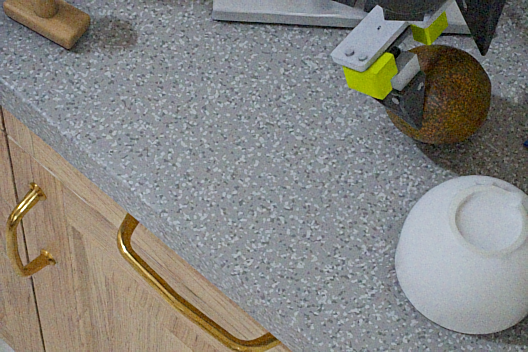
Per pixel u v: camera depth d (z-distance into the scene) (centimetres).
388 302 95.8
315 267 96.8
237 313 111.6
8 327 168.3
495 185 93.7
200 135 101.5
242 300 97.8
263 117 102.7
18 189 129.9
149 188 99.0
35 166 122.3
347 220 98.9
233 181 99.8
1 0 106.4
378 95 89.5
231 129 102.0
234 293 98.0
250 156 101.0
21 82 102.7
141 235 115.2
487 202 93.2
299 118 102.9
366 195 100.0
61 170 118.4
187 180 99.5
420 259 92.6
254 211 98.7
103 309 137.2
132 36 105.6
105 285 131.0
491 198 93.4
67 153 102.9
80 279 136.3
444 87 95.6
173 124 101.8
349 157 101.5
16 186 129.8
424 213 93.4
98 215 119.3
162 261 115.8
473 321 93.3
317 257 97.2
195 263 99.4
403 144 102.5
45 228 132.0
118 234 109.4
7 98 104.1
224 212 98.4
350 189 100.2
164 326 126.9
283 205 99.1
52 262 136.6
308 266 96.8
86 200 119.0
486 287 91.1
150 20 106.5
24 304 155.5
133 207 100.7
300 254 97.2
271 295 95.4
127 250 108.6
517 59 107.2
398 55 91.9
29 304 154.0
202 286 113.1
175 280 116.6
